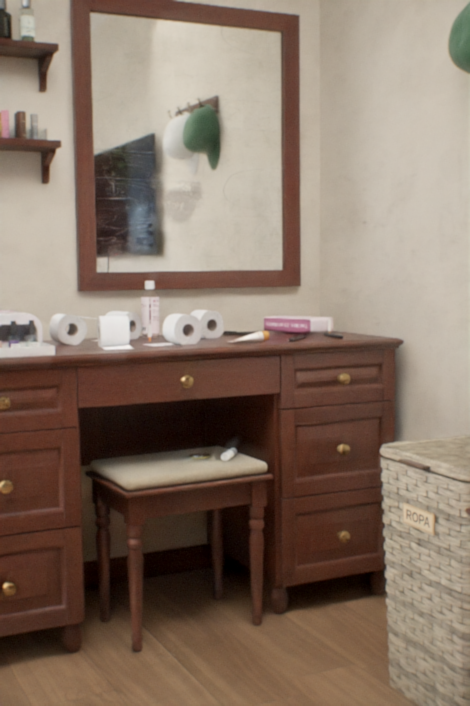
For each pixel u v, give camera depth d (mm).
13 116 2664
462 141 2446
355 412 2637
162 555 2957
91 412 2821
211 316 2734
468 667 1919
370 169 2834
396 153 2710
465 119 2430
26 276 2716
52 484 2287
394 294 2754
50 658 2348
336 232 3027
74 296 2782
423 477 1988
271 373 2513
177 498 2398
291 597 2759
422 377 2652
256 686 2179
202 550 3015
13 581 2261
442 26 2495
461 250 2471
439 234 2551
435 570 1977
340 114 2969
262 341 2586
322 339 2651
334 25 2975
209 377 2437
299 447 2577
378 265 2821
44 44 2556
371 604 2695
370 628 2518
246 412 2708
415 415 2691
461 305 2483
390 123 2729
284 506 2564
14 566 2261
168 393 2391
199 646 2412
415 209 2642
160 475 2362
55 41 2697
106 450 2851
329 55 3011
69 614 2327
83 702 2109
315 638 2455
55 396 2275
